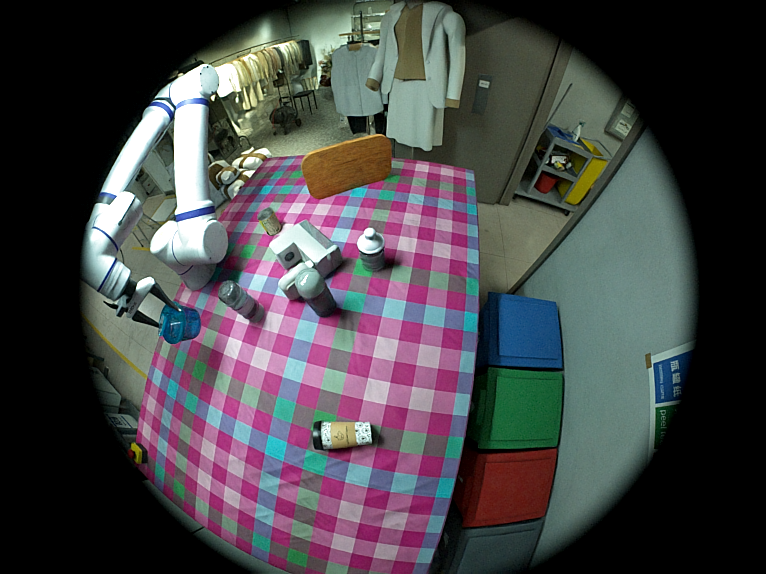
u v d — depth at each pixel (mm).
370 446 565
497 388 795
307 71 4241
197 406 583
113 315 1641
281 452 545
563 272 998
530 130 1355
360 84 1434
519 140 1446
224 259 852
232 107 2868
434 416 601
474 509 589
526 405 755
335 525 444
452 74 872
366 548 407
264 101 3225
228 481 476
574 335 843
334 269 815
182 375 627
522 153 1577
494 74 1016
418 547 407
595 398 607
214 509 413
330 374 657
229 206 1010
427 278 795
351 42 1205
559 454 690
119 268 290
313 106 3671
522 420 730
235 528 392
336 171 883
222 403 598
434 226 899
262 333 711
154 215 2436
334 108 3506
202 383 622
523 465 646
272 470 515
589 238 785
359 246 711
